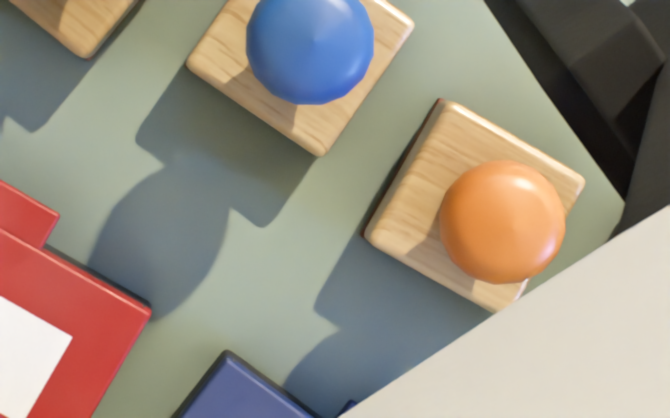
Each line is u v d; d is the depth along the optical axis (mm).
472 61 442
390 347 448
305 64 371
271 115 416
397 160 443
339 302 445
